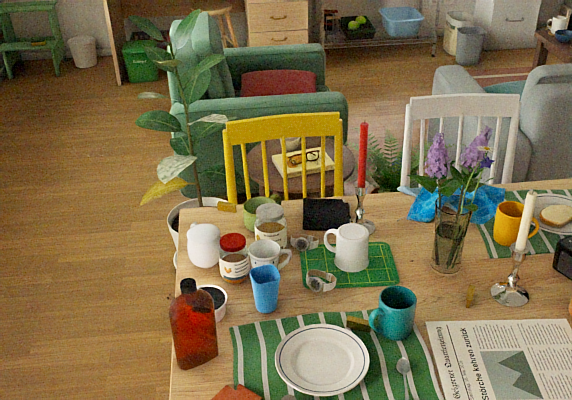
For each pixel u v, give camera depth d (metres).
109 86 4.543
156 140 3.841
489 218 1.782
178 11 4.878
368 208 1.842
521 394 1.272
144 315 2.579
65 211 3.221
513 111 2.189
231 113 2.807
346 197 1.893
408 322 1.372
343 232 1.585
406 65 4.760
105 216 3.176
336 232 1.602
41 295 2.693
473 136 2.705
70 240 3.015
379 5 5.093
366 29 4.936
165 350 2.418
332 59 4.892
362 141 1.607
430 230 1.689
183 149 2.618
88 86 4.550
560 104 2.397
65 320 2.565
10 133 3.958
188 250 1.597
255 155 2.632
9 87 4.564
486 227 1.749
